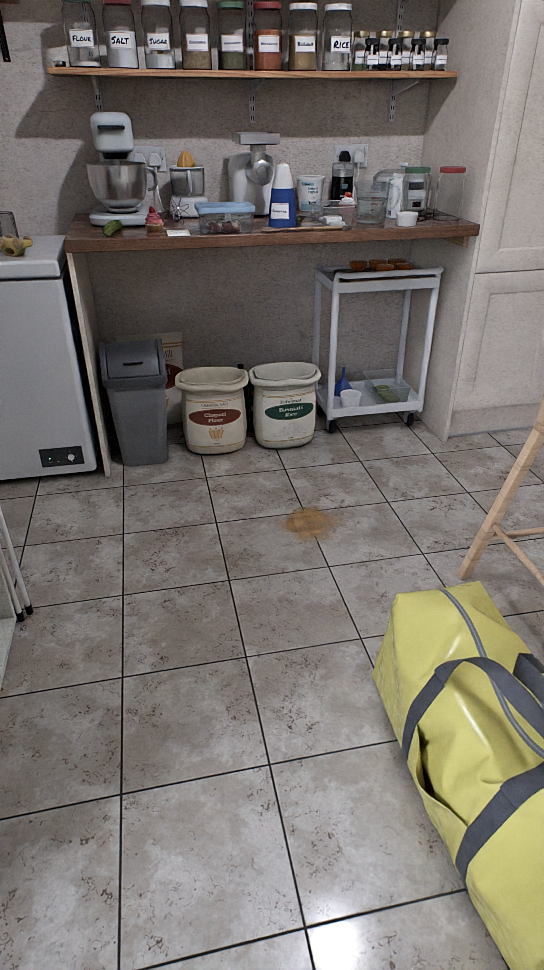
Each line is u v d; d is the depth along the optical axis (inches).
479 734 45.13
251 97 96.71
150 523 88.42
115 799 53.31
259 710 60.95
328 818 51.84
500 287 96.92
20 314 84.67
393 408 110.39
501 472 100.71
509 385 106.77
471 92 89.65
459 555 82.02
